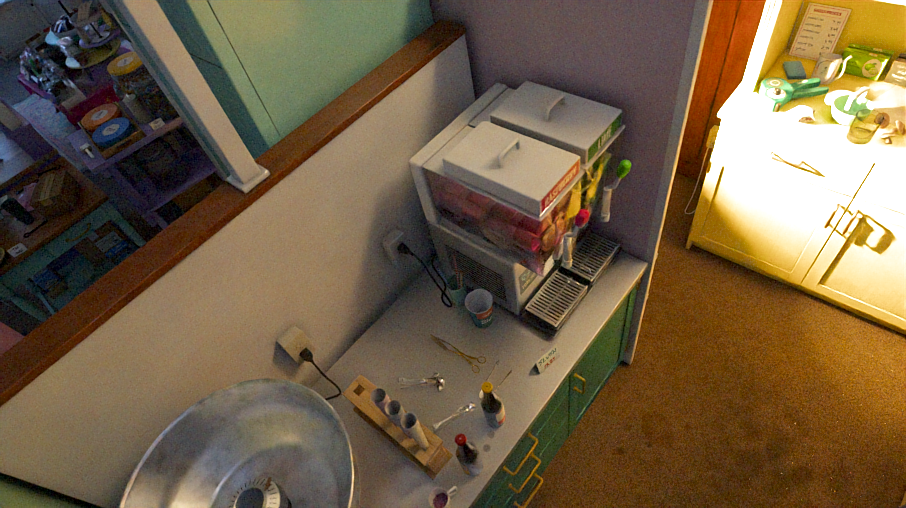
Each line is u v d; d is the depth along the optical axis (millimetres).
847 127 1878
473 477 1460
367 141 1479
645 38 1237
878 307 2205
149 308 1186
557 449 2106
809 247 2219
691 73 1222
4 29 5784
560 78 1496
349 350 1789
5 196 2823
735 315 2472
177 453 1295
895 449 2012
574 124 1372
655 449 2170
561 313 1655
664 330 2490
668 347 2434
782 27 1977
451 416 1541
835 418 2119
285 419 1381
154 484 1245
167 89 1672
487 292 1691
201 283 1264
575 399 1933
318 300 1618
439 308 1830
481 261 1621
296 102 1398
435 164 1457
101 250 3161
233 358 1452
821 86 2032
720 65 2473
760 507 1976
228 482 1353
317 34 1356
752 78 2040
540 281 1722
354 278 1705
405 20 1562
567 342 1663
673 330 2482
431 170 1447
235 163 1212
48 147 2950
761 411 2187
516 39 1503
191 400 1401
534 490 1942
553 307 1672
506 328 1733
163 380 1303
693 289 2597
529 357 1654
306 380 1748
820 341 2324
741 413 2197
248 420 1382
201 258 1233
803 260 2285
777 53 2121
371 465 1532
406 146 1616
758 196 2220
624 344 2208
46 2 4045
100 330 1119
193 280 1243
